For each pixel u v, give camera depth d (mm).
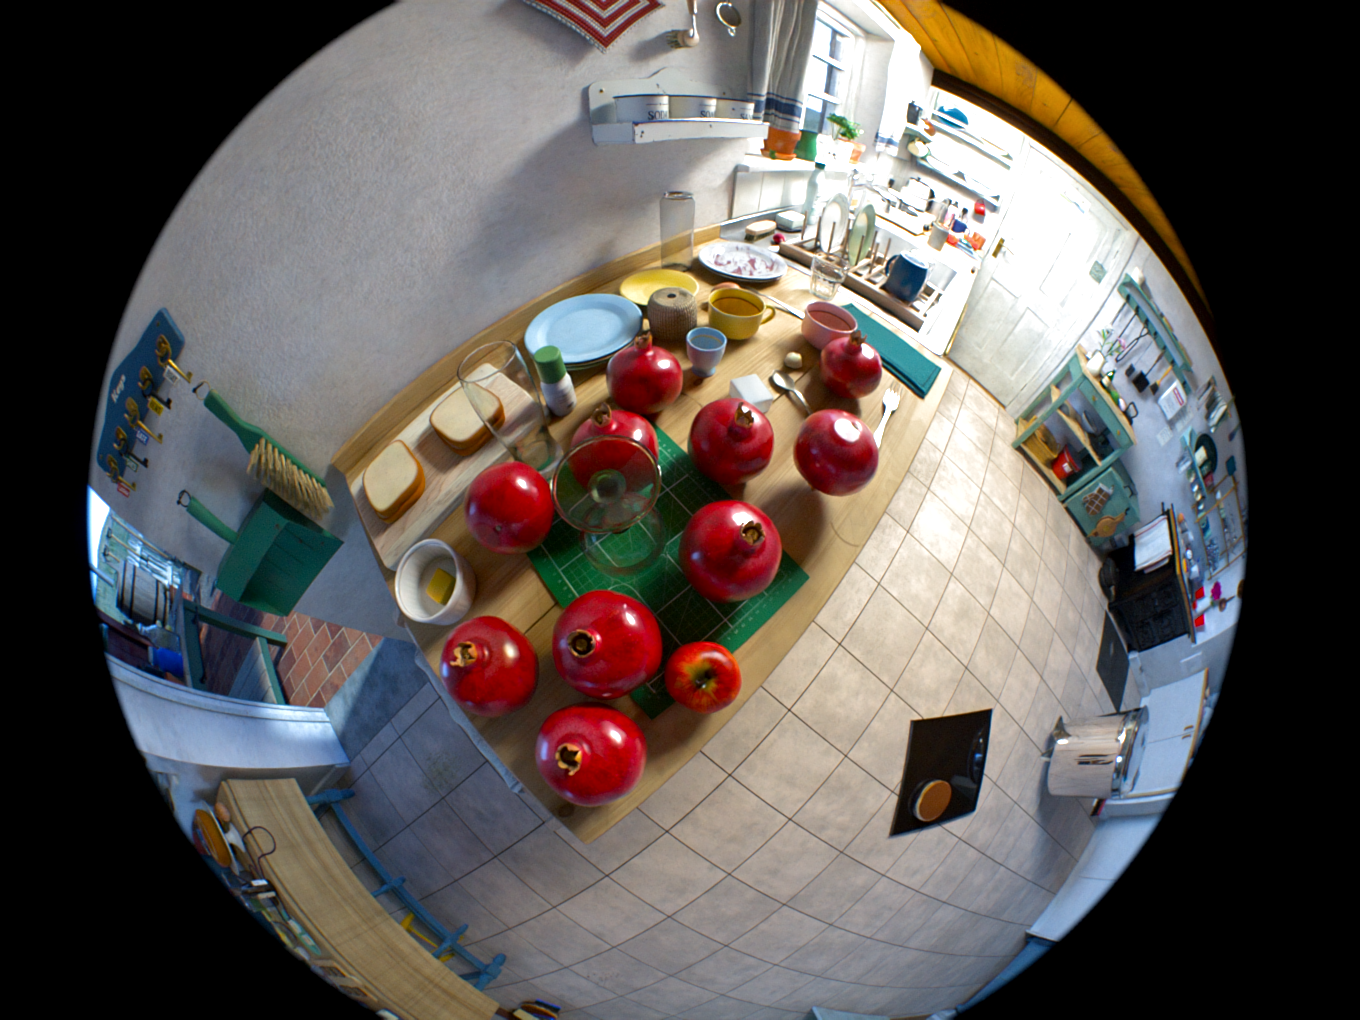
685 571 315
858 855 771
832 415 327
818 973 448
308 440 348
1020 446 1560
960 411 1645
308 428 338
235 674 889
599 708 261
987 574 1225
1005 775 797
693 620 345
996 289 1237
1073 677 922
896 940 469
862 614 1187
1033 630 1082
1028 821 614
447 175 258
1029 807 658
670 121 311
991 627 1119
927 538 1309
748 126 382
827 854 793
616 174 432
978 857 614
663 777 281
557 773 219
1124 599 882
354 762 868
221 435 197
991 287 1260
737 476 362
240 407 213
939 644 1114
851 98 596
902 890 638
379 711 993
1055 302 928
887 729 994
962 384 1756
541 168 343
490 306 480
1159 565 579
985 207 886
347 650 1089
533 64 169
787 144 575
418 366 450
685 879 783
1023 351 1338
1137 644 747
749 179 612
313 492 379
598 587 359
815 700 1064
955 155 750
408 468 377
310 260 196
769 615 346
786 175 666
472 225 349
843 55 383
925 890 604
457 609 324
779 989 419
